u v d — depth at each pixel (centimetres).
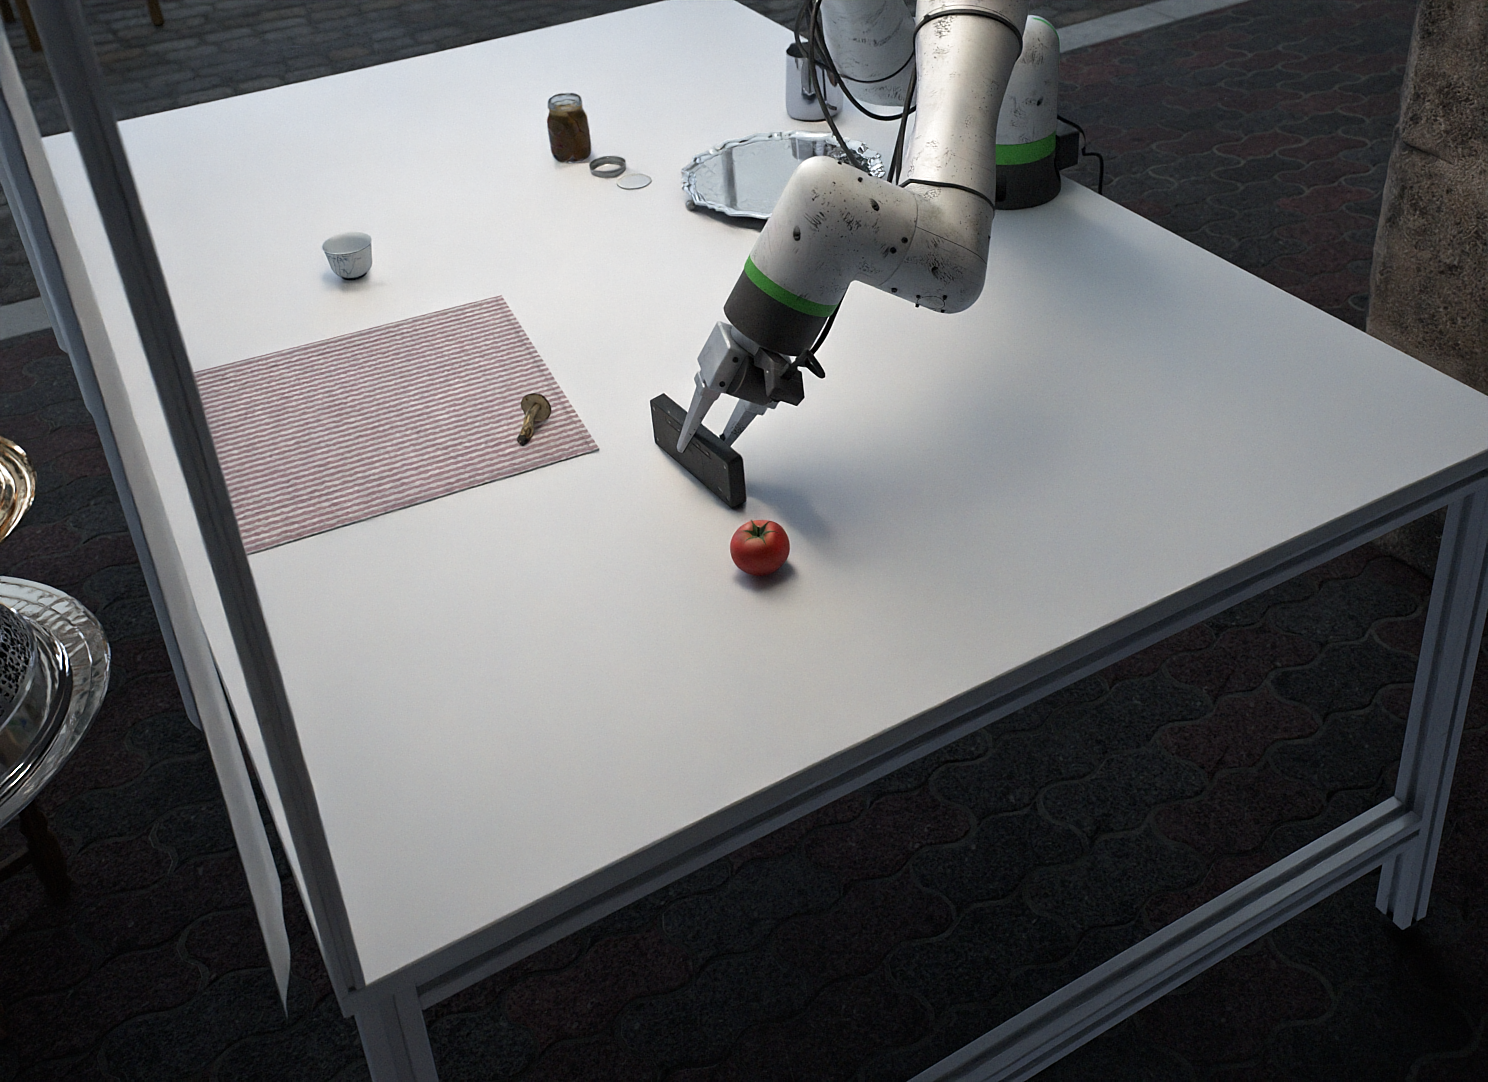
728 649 142.3
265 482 169.3
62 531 298.7
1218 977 201.7
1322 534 154.2
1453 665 181.3
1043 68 209.1
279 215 228.8
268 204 232.4
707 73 270.3
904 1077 192.0
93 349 86.2
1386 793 226.1
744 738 132.6
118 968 212.8
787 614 146.0
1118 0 529.9
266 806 235.3
